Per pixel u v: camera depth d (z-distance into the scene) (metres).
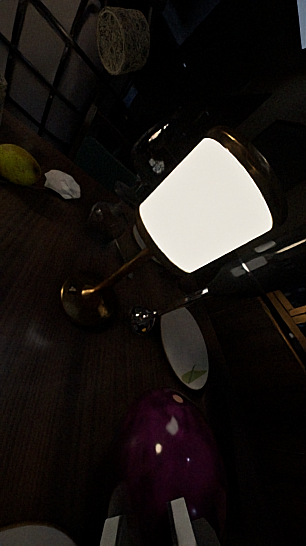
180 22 2.466
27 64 0.621
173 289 0.442
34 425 0.117
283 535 0.230
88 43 0.603
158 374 0.237
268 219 0.076
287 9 1.016
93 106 0.504
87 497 0.114
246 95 1.670
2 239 0.176
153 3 0.223
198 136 2.221
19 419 0.113
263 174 0.062
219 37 1.741
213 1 1.694
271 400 0.622
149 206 0.101
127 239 0.402
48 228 0.234
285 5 1.008
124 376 0.196
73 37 0.576
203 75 2.628
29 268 0.182
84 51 0.620
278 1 1.024
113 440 0.110
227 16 1.456
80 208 0.323
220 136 0.070
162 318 0.302
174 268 0.104
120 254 0.341
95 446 0.136
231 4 1.330
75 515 0.104
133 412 0.115
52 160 0.343
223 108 2.004
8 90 0.703
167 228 0.091
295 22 1.035
